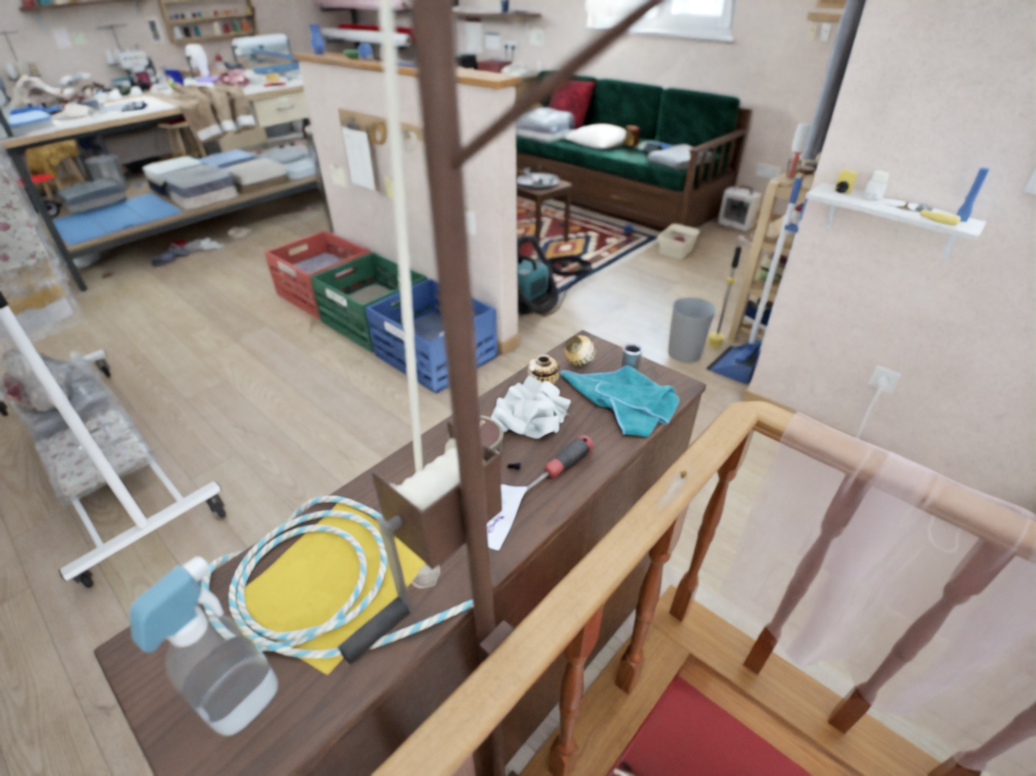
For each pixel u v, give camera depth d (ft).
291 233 12.911
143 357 8.895
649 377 3.877
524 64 15.891
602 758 4.347
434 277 9.203
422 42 1.051
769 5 11.163
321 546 2.770
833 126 5.569
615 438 3.389
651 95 13.128
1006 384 5.571
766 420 3.544
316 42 8.529
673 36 12.669
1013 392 5.559
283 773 1.978
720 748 5.568
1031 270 4.996
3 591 5.511
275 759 2.014
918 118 5.054
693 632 5.178
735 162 13.007
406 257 1.518
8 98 13.606
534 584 2.968
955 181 5.087
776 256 7.364
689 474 3.159
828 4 10.446
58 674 4.853
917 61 4.855
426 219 8.607
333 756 2.142
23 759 4.290
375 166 8.856
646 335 9.301
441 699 2.695
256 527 6.195
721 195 13.066
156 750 2.028
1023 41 4.311
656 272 11.157
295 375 8.470
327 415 7.723
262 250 12.168
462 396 1.600
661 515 2.931
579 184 13.518
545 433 3.313
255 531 6.151
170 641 1.772
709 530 4.434
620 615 4.848
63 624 5.240
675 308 8.570
